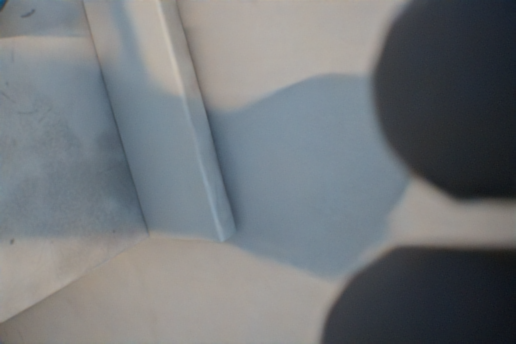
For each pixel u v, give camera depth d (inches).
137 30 10.83
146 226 12.72
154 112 11.19
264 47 9.72
